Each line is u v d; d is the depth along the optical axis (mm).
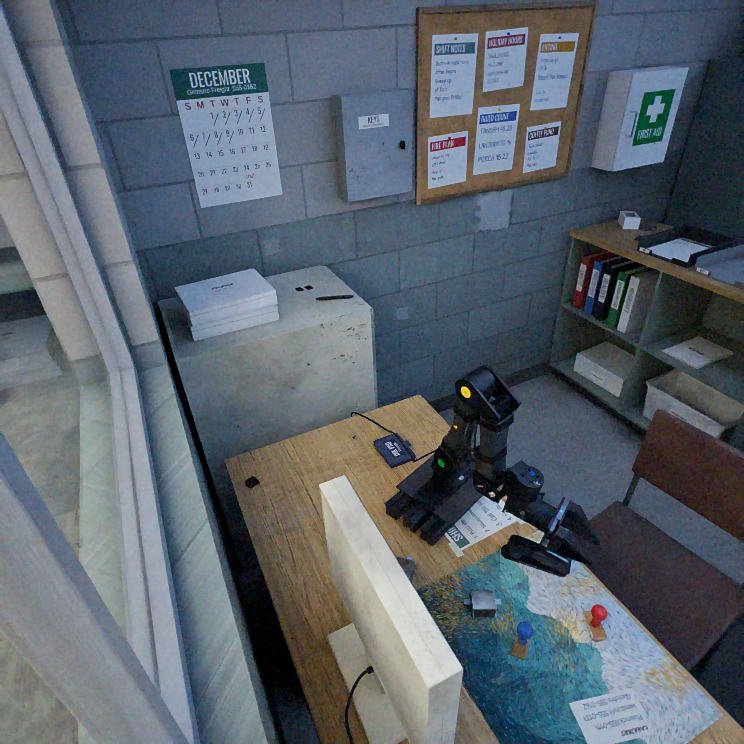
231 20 1547
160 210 1724
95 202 1024
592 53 2151
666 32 2262
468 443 1186
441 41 1840
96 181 1007
